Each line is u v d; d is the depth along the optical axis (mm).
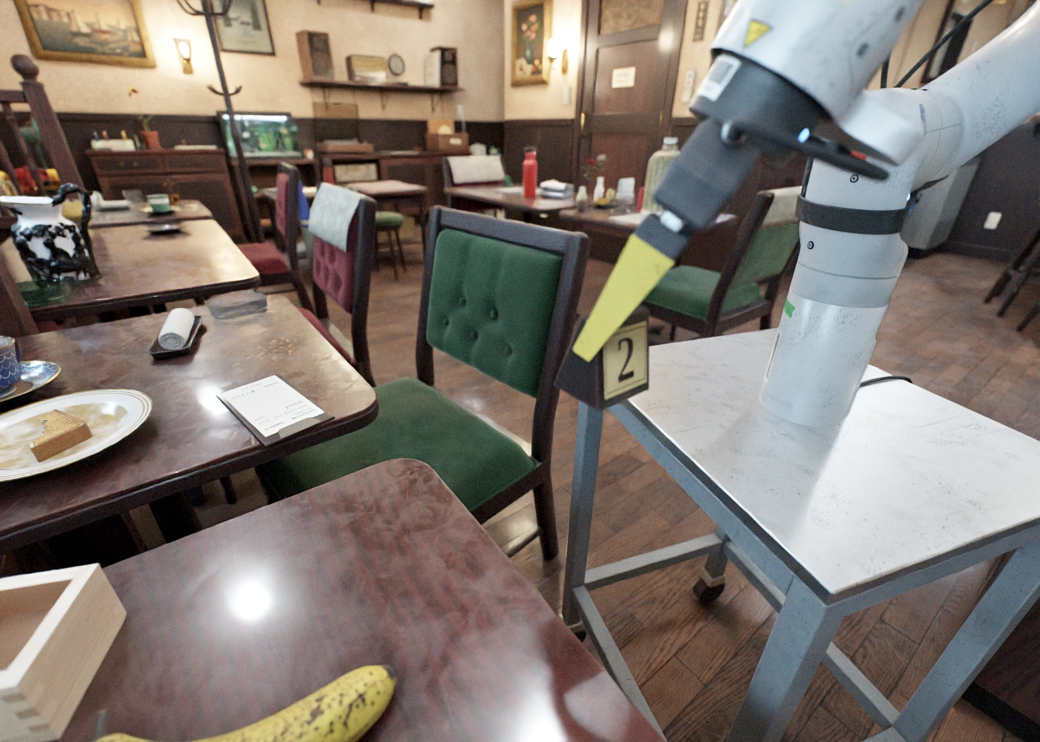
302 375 708
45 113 2002
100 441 544
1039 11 347
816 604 354
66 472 506
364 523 445
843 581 347
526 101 4125
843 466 467
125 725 293
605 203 2214
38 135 3225
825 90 210
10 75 3414
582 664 330
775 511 410
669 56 2963
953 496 430
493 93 5666
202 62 4006
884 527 395
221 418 602
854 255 445
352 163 4981
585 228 3953
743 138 218
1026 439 511
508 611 365
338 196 1408
